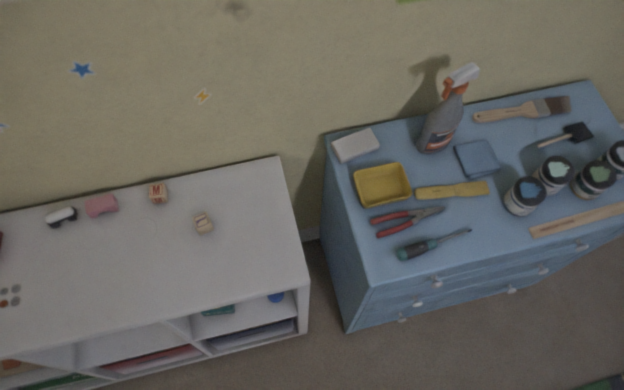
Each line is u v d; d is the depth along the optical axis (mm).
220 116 1078
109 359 1367
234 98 1034
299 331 1692
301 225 1806
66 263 1119
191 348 1550
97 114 970
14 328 1051
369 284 1050
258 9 833
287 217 1178
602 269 1897
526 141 1219
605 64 1302
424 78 1146
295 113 1141
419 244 1062
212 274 1111
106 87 909
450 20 984
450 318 1804
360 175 1158
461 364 1730
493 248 1087
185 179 1223
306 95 1089
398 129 1232
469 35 1043
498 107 1266
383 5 899
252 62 948
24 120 933
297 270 1117
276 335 1737
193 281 1103
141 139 1081
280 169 1239
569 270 1894
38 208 1182
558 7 1034
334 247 1536
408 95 1194
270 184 1219
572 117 1254
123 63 866
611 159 1122
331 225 1499
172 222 1169
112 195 1161
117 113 983
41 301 1078
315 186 1531
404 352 1747
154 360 1558
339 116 1201
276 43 918
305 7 856
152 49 854
